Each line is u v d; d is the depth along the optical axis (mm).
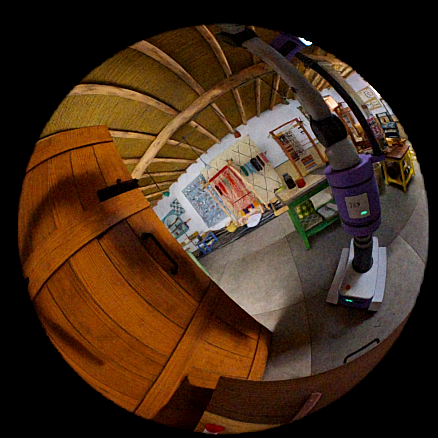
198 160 4242
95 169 309
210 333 439
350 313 426
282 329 764
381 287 264
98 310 180
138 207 448
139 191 478
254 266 1880
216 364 344
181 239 6042
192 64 509
